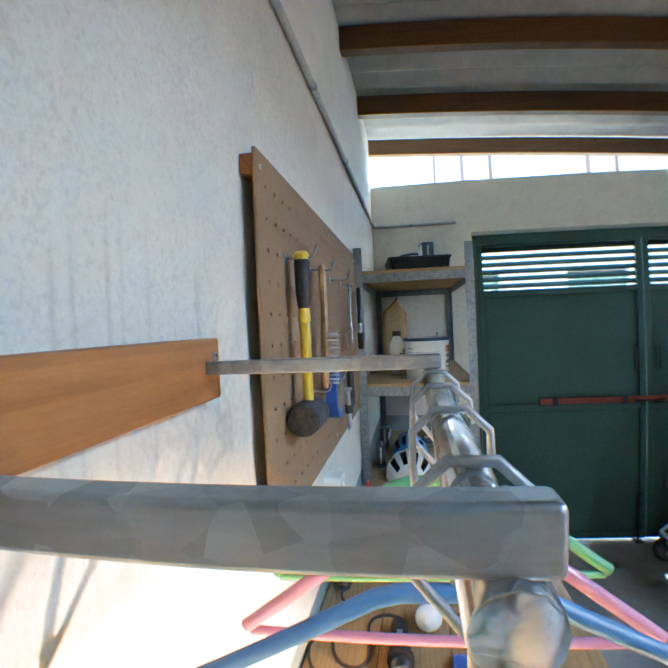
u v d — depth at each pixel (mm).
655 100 2318
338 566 88
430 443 2820
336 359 493
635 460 3138
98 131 374
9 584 269
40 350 308
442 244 3138
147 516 94
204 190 578
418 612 1003
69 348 336
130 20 419
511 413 3269
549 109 2411
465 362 3137
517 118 2845
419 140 3170
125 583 385
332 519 88
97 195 373
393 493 92
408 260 2080
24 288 296
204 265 572
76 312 345
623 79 2258
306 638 244
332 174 1595
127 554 95
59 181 329
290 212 896
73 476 333
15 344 287
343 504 89
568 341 3192
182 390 463
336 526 88
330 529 88
